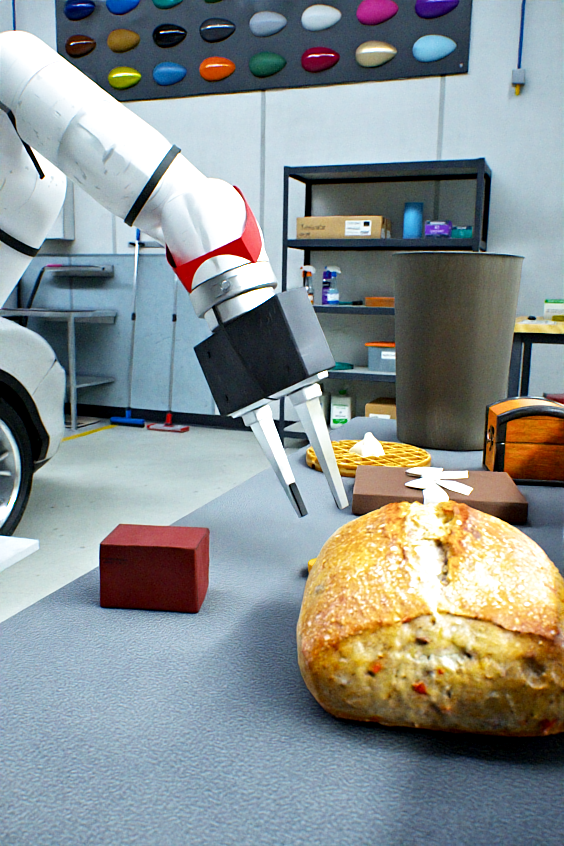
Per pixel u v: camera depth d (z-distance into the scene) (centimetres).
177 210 61.1
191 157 517.3
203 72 497.5
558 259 444.3
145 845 32.0
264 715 42.0
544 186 440.5
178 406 552.9
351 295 492.8
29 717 41.3
